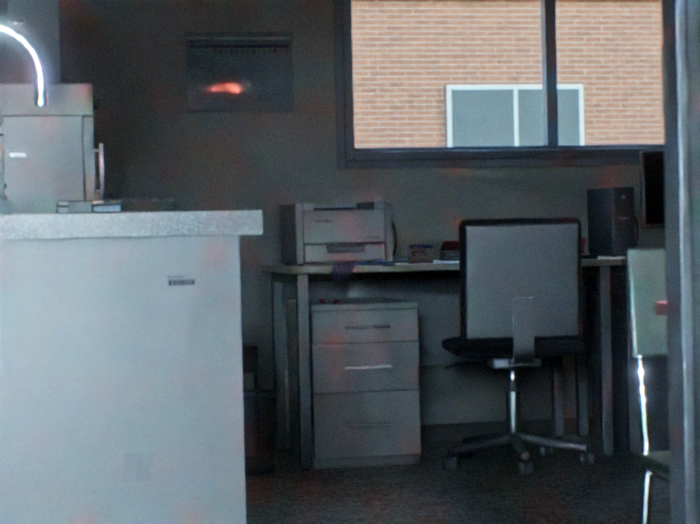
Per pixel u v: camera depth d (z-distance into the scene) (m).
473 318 5.992
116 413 2.909
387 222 6.491
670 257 1.930
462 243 5.995
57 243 2.886
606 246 6.829
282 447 6.817
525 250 5.979
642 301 3.127
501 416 7.096
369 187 6.976
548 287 5.997
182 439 2.931
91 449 2.901
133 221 2.911
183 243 2.928
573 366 7.154
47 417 2.886
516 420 6.249
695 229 1.858
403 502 5.470
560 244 5.984
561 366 7.039
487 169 7.072
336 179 6.949
